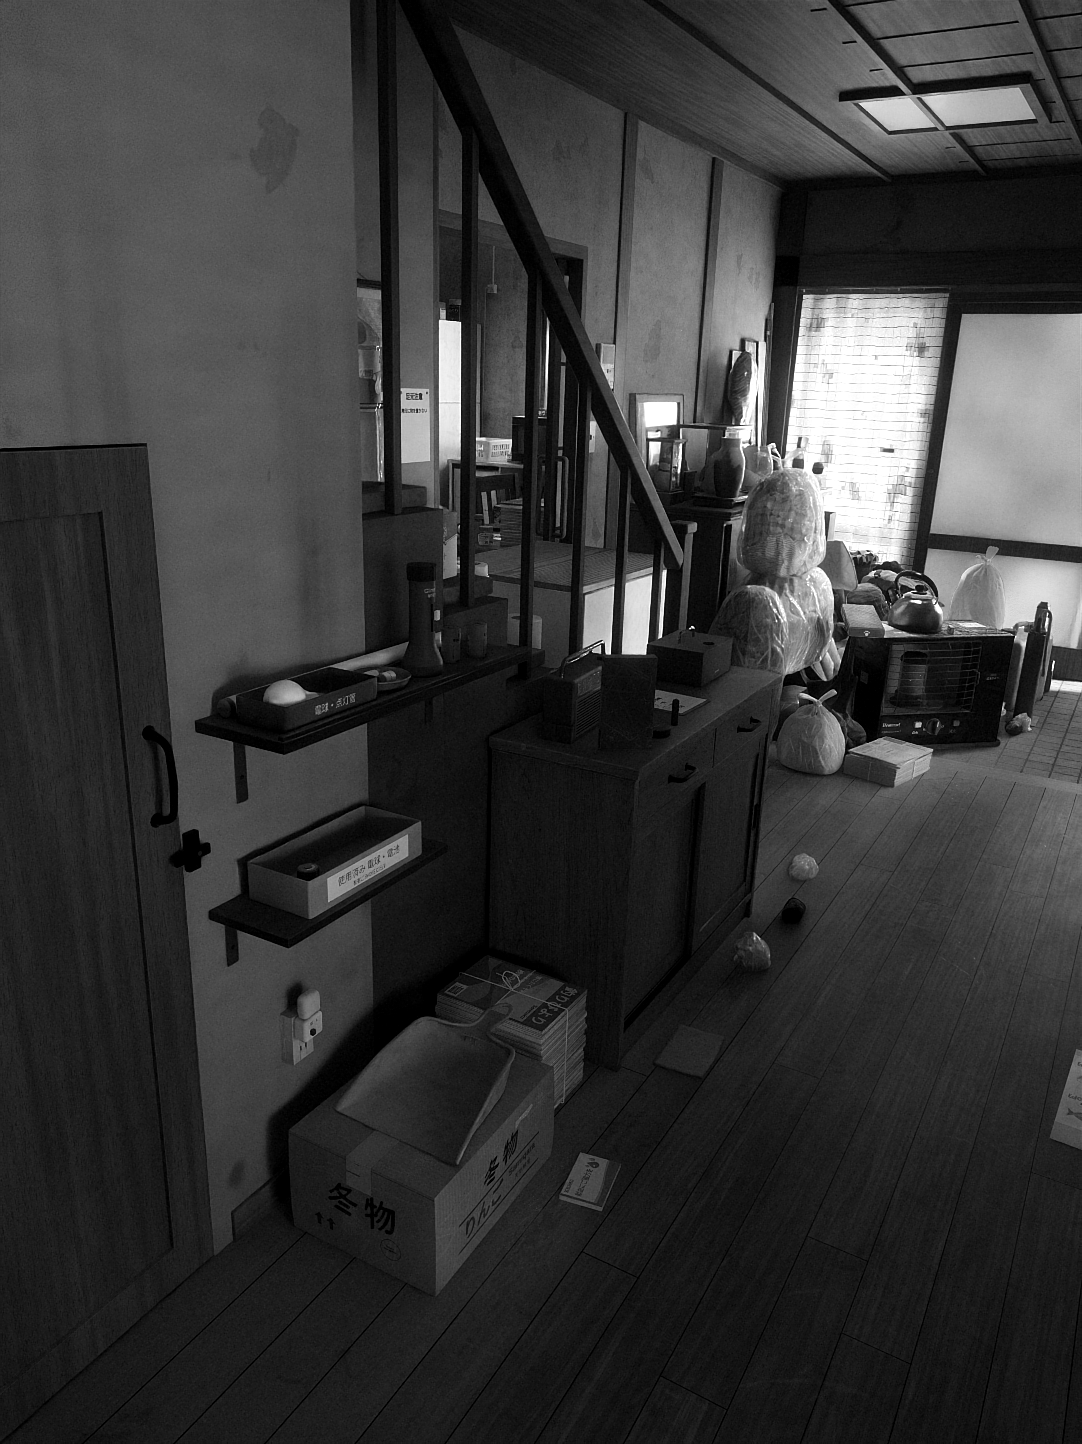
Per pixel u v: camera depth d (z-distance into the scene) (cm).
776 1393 156.1
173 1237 166.7
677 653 259.7
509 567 360.8
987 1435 151.0
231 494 149.2
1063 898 312.5
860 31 314.1
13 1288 142.7
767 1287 174.2
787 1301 171.7
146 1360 157.9
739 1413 152.8
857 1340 165.2
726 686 261.2
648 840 225.8
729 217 506.0
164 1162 162.4
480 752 220.5
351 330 164.0
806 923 292.6
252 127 140.8
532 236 202.3
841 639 495.6
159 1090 158.1
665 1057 230.4
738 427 483.0
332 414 163.8
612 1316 167.8
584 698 216.8
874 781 400.0
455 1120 180.0
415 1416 150.8
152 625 141.1
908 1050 237.9
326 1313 166.6
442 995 213.2
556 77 360.4
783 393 584.3
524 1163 191.0
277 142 144.9
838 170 521.3
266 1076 179.6
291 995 181.3
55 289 121.1
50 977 138.4
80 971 142.4
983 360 536.0
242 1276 172.9
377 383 185.9
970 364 539.4
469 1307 168.5
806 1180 197.9
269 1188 184.6
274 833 170.0
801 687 457.9
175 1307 166.9
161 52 127.3
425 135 298.0
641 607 367.3
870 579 531.5
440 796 210.3
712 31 322.8
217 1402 151.9
